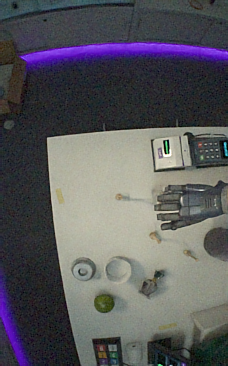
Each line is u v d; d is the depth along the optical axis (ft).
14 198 5.149
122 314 2.450
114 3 3.453
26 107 5.195
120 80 5.283
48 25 3.941
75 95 5.239
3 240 5.120
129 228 2.471
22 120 5.186
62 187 2.455
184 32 4.568
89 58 5.268
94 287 2.446
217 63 5.393
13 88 4.374
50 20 3.774
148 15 3.953
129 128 5.267
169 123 5.302
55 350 5.097
